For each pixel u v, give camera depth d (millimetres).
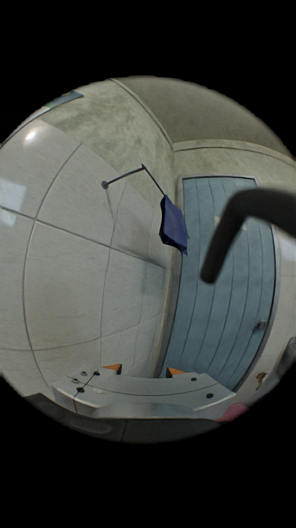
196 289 598
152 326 558
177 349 564
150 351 566
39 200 138
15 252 112
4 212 78
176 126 638
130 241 383
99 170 244
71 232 213
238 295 465
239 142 466
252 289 424
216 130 499
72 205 204
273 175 314
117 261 337
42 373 99
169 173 720
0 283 81
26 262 133
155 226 530
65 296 202
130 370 398
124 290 367
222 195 581
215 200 605
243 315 422
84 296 244
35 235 145
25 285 129
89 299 256
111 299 319
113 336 322
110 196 293
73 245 219
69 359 180
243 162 487
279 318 268
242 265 480
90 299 258
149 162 469
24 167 81
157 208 549
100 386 51
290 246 286
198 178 684
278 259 335
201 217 644
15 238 109
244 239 488
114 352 320
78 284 231
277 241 345
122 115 242
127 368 379
